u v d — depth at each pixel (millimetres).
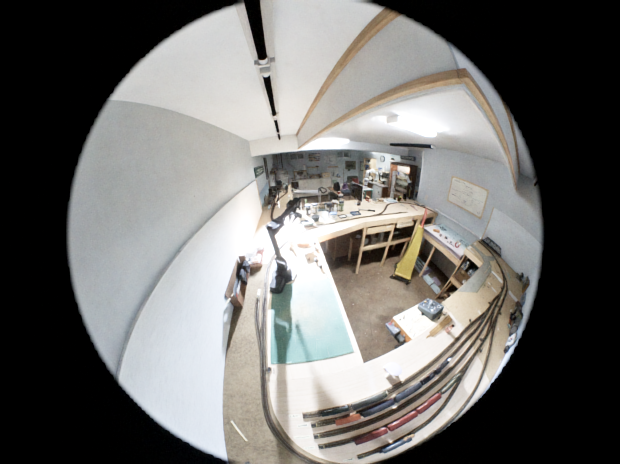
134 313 156
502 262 538
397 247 2802
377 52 112
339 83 337
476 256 831
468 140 535
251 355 547
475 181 975
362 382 386
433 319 552
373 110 256
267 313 796
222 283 763
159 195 346
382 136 1820
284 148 1950
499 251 645
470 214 1203
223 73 226
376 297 1848
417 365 361
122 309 116
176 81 138
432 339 446
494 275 510
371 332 1396
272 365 507
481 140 353
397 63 98
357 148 3039
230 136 1082
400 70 106
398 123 778
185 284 436
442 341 402
